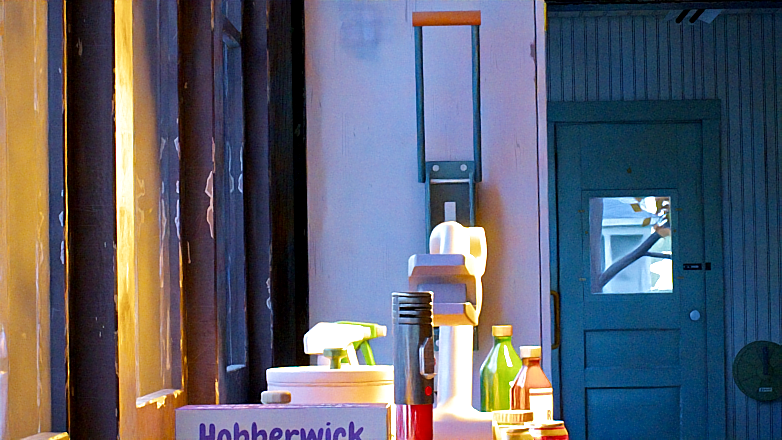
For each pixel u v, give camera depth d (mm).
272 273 4708
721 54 12486
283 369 3157
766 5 8001
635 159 12481
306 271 5735
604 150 12489
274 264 4761
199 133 3655
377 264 4847
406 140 4856
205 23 3662
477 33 4705
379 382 3069
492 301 4836
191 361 3640
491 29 4860
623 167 12481
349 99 4864
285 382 3075
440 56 4861
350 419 1779
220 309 3695
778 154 12453
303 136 5747
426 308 2081
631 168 12480
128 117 2710
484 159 4849
